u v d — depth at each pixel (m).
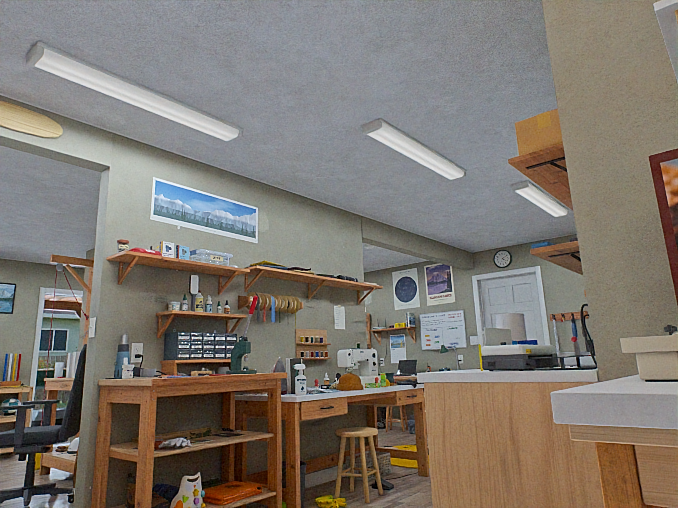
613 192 1.347
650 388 0.571
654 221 1.273
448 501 1.569
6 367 6.199
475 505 1.511
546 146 1.837
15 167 3.612
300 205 4.377
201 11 2.100
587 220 1.380
